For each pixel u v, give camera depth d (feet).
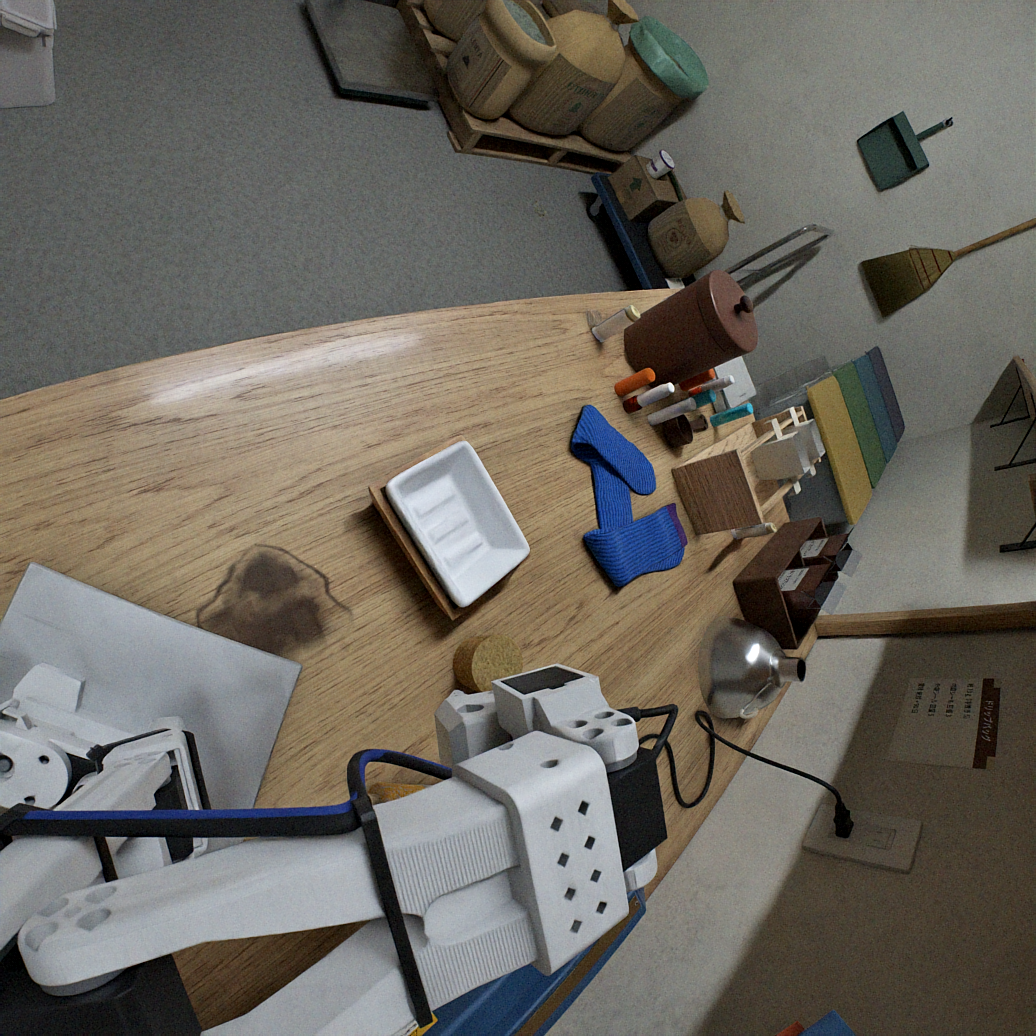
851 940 1.145
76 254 2.917
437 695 1.283
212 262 3.569
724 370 2.412
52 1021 0.169
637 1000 1.257
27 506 0.796
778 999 1.081
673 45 5.736
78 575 0.839
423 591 1.314
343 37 4.334
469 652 1.262
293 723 1.052
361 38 4.482
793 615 2.407
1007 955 0.858
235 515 1.057
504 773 0.378
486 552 1.368
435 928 0.318
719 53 5.717
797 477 2.197
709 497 2.020
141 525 0.931
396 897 0.297
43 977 0.177
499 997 0.986
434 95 5.005
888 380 5.882
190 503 1.000
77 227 2.927
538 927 0.332
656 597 1.902
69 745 0.610
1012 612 1.950
